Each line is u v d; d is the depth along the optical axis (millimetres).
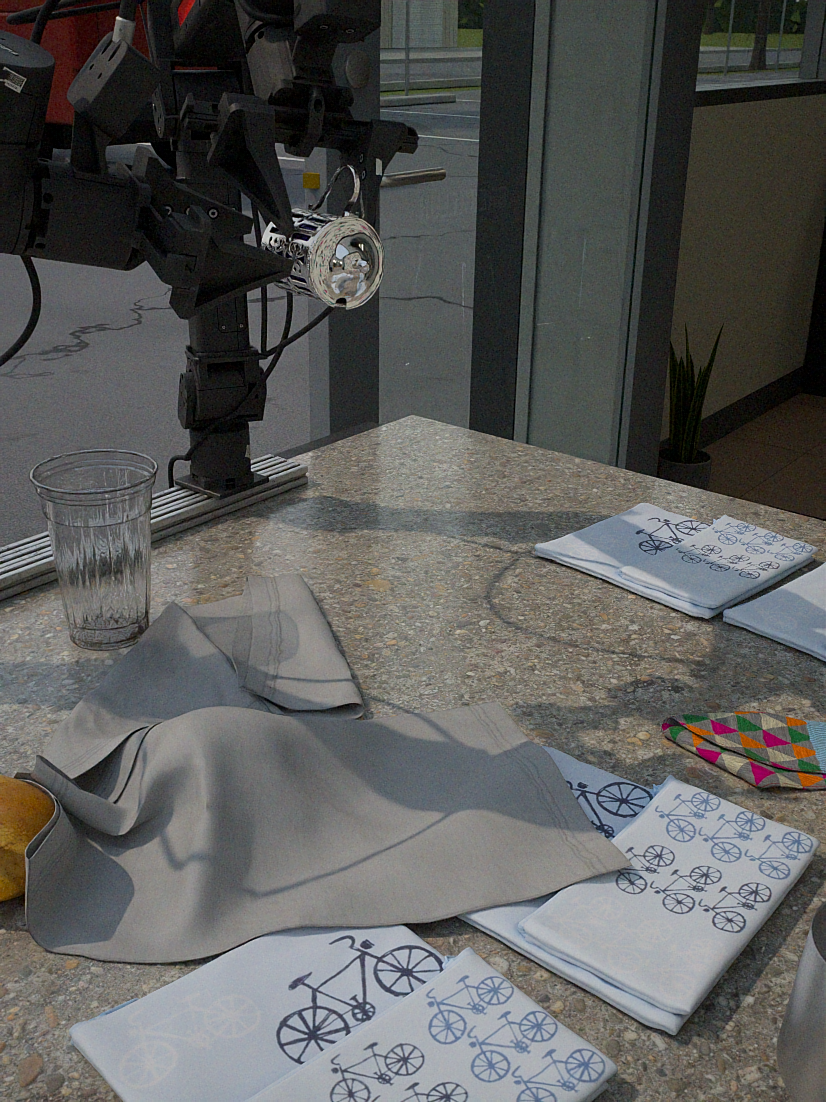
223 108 788
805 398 4242
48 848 677
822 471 3555
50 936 669
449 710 896
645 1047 607
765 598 1051
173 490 1250
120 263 729
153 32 1081
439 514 1253
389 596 1075
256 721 773
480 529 1218
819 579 1094
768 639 1009
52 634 1001
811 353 4234
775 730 866
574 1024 620
